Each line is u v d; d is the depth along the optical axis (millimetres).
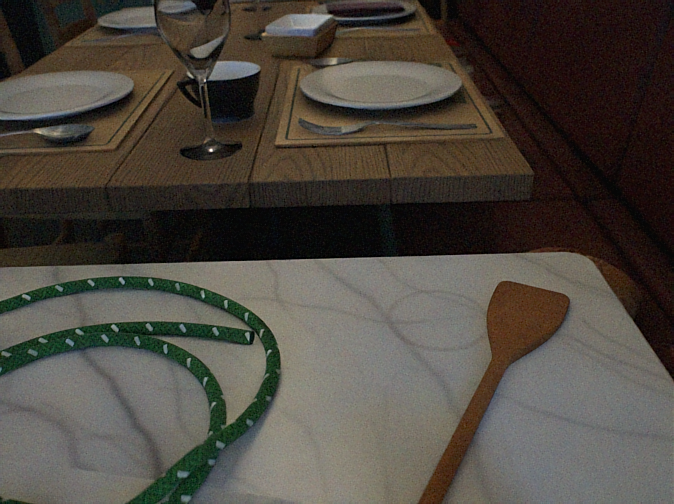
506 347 387
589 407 355
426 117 773
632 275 990
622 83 1197
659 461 321
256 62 1049
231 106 779
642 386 368
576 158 1397
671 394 361
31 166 688
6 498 304
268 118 803
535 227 1129
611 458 324
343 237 2099
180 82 755
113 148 717
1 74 3782
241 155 697
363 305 446
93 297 465
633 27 1172
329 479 318
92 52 1151
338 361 395
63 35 1899
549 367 384
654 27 1101
